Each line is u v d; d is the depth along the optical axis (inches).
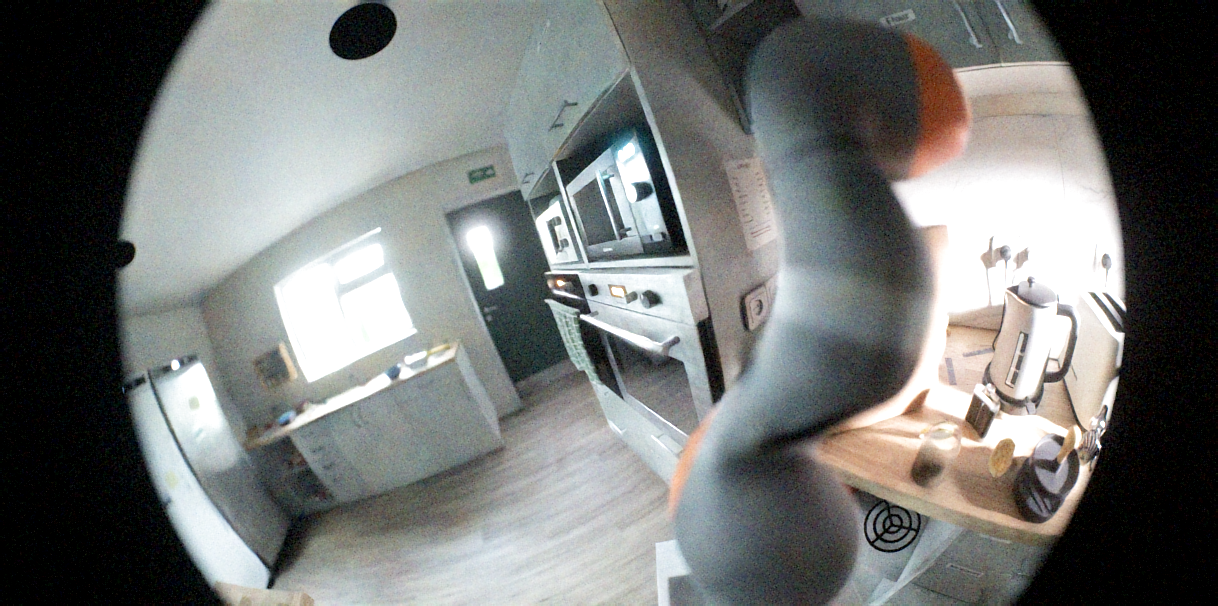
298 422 46.60
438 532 46.48
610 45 17.14
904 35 3.12
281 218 45.66
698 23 20.00
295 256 58.76
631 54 17.30
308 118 26.09
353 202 69.63
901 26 6.38
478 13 29.02
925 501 6.94
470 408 74.09
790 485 6.43
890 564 10.26
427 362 72.93
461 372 72.77
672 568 15.99
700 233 20.95
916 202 18.17
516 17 33.90
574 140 31.80
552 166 40.22
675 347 25.06
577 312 44.02
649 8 17.67
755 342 25.02
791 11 15.52
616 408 57.80
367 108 36.78
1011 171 6.63
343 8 12.14
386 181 74.40
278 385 51.89
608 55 17.92
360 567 28.96
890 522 14.47
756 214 23.91
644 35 17.66
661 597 13.50
